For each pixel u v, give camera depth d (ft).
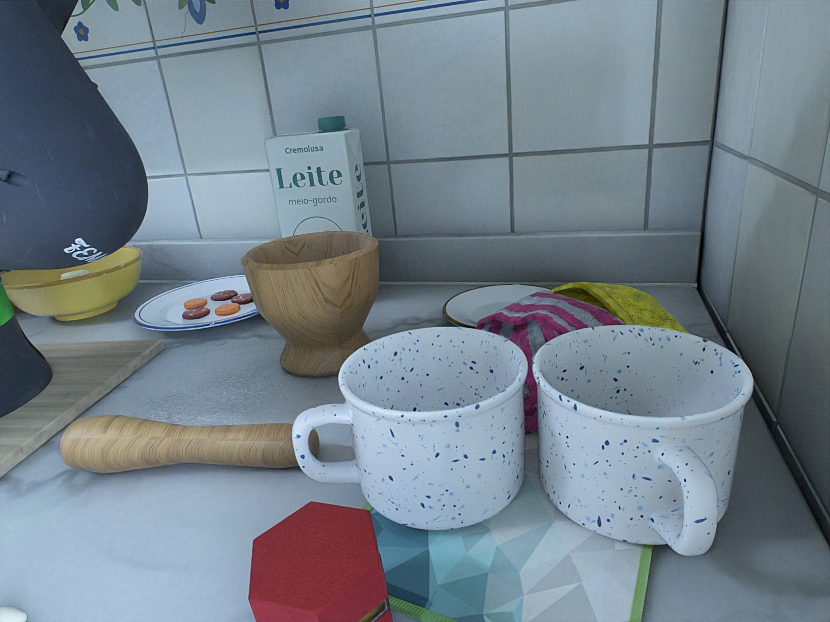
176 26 2.243
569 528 0.941
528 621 0.784
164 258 2.625
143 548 1.004
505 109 2.009
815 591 0.799
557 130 1.986
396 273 2.309
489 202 2.156
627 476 0.826
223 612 0.858
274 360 1.716
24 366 1.534
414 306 2.052
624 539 0.873
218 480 1.173
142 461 1.177
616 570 0.852
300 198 2.004
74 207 1.057
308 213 2.020
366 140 2.201
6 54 0.899
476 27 1.934
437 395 1.191
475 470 0.899
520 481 0.998
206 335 1.968
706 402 0.990
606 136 1.950
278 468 1.193
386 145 2.189
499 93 1.994
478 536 0.943
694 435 0.787
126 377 1.682
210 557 0.968
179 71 2.316
